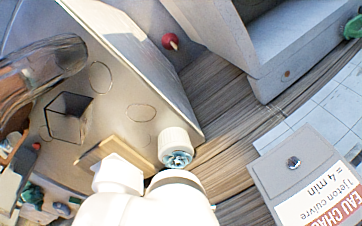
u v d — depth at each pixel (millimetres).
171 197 108
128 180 354
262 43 360
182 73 1002
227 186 336
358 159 123
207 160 434
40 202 448
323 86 296
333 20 242
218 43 394
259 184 172
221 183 352
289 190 140
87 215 70
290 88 375
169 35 905
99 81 256
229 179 345
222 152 412
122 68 252
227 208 299
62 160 363
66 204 563
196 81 789
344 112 218
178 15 691
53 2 142
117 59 240
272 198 148
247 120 422
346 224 71
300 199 124
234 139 413
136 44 444
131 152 373
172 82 560
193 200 108
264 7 474
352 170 96
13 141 211
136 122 333
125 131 343
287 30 319
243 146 378
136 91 287
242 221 258
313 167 133
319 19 252
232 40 281
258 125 386
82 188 476
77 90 254
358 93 203
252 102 449
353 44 260
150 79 329
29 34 156
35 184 424
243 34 260
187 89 798
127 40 374
